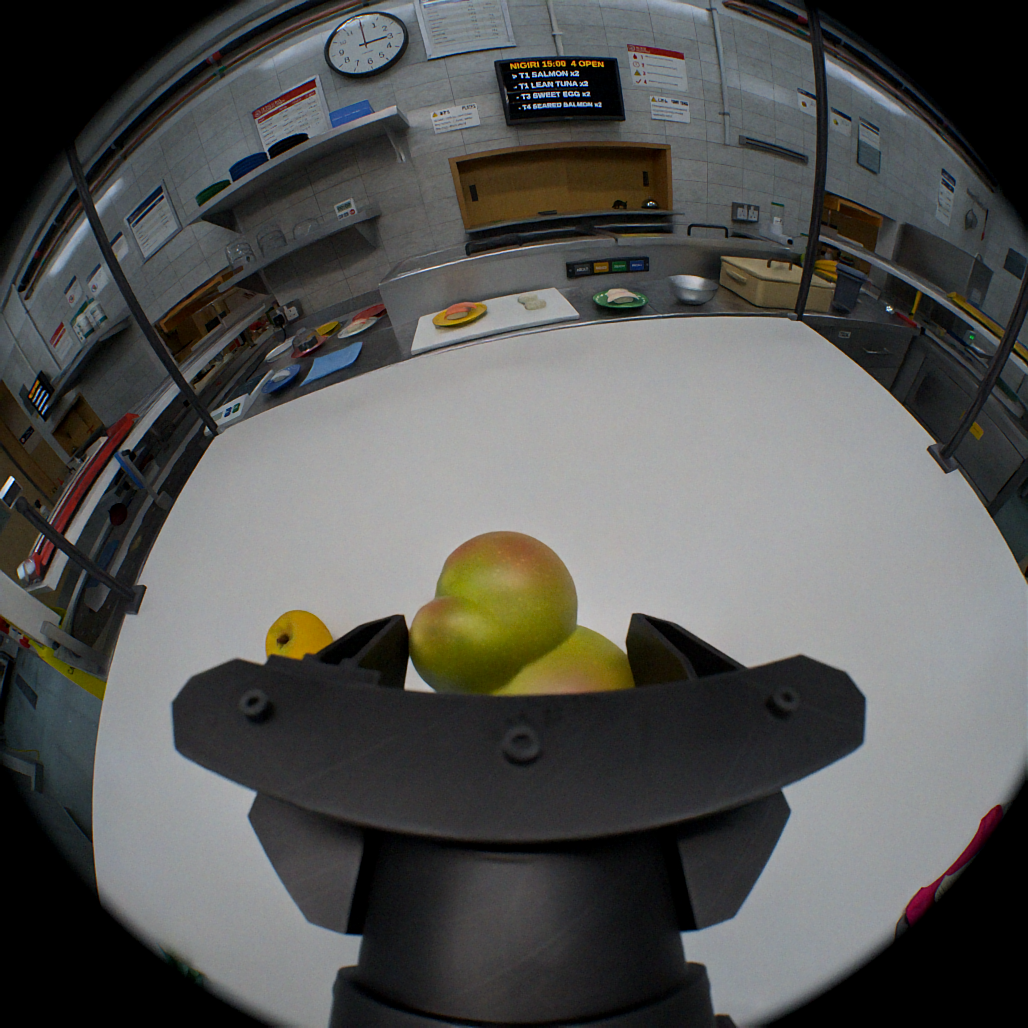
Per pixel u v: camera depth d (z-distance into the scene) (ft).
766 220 3.344
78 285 1.850
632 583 1.018
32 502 3.704
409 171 2.832
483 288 3.037
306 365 3.052
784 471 1.170
